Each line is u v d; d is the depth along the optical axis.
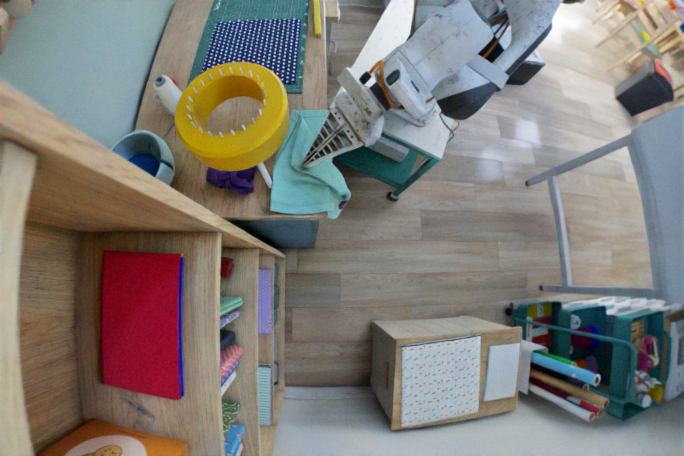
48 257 0.306
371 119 0.336
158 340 0.330
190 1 0.587
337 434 0.862
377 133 0.389
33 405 0.243
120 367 0.324
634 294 0.726
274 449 0.765
